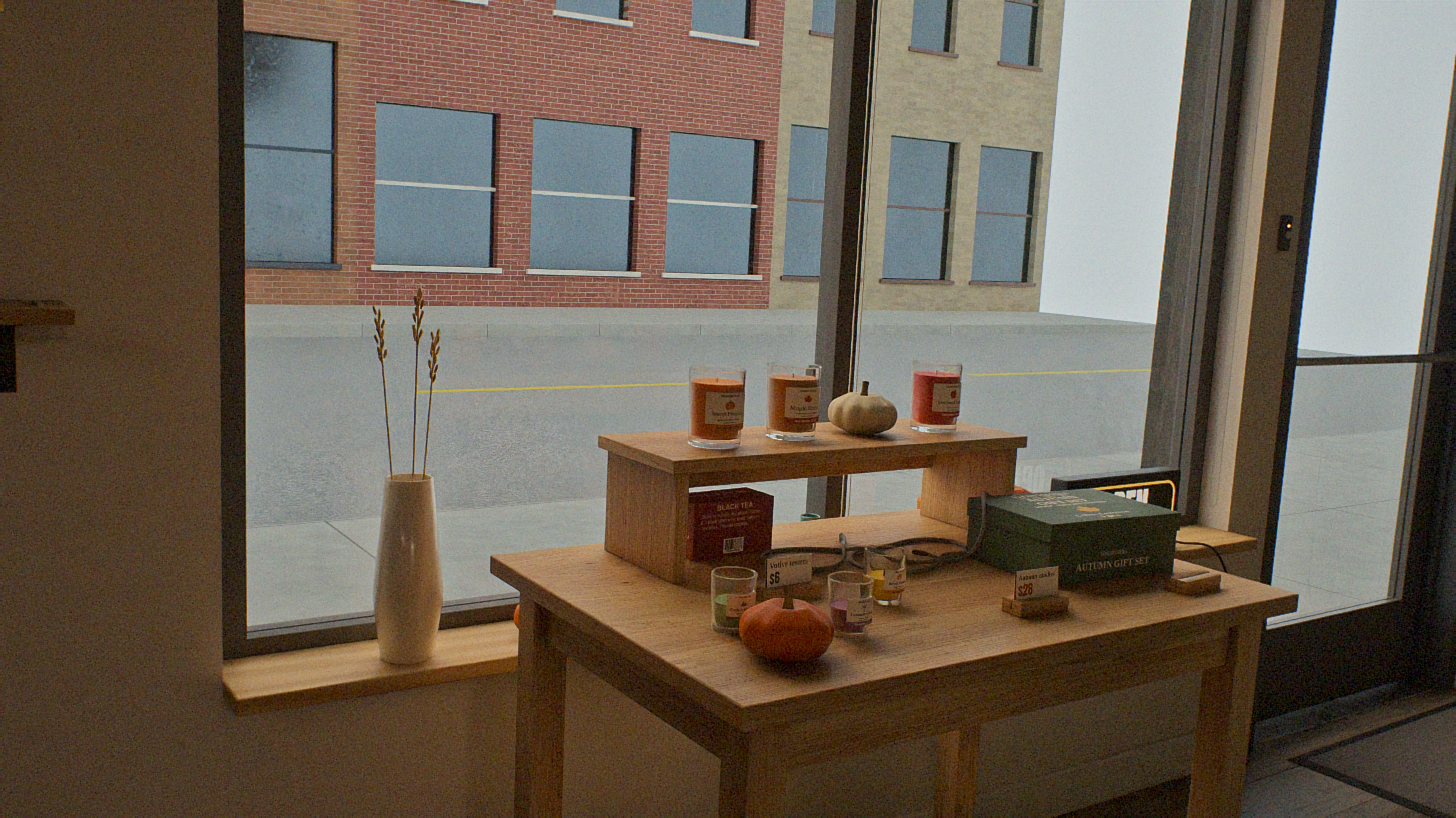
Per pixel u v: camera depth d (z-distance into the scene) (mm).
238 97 1654
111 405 1549
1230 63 2782
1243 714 1689
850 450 1684
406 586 1740
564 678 1663
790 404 1706
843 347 2283
